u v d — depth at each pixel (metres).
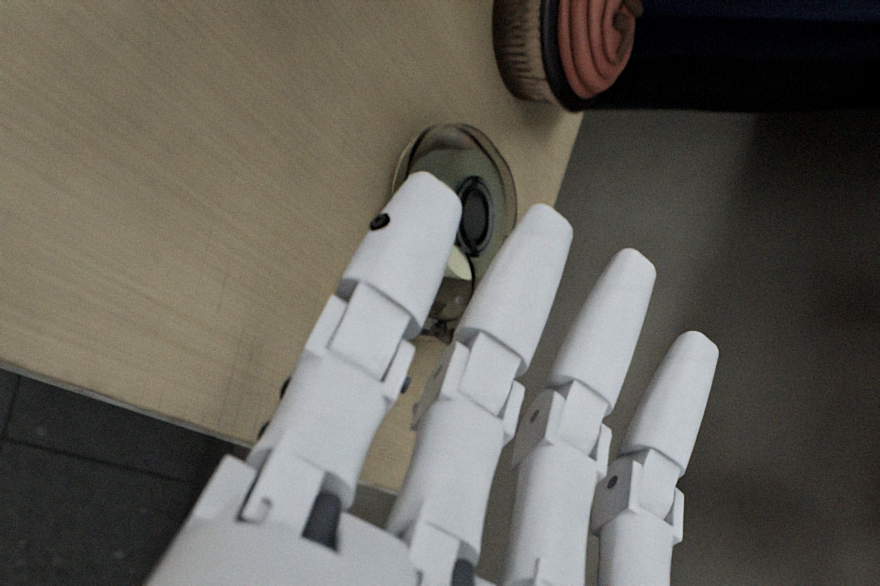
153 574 0.060
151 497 1.036
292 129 0.242
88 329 0.206
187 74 0.206
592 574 0.768
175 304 0.226
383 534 0.082
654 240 0.765
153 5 0.193
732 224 0.726
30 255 0.187
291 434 0.080
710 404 0.722
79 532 0.959
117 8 0.186
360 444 0.087
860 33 0.501
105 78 0.189
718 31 0.555
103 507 0.977
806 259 0.688
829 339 0.672
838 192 0.679
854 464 0.653
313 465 0.080
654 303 0.759
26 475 0.877
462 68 0.303
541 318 0.113
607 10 0.293
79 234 0.195
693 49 0.569
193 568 0.056
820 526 0.663
